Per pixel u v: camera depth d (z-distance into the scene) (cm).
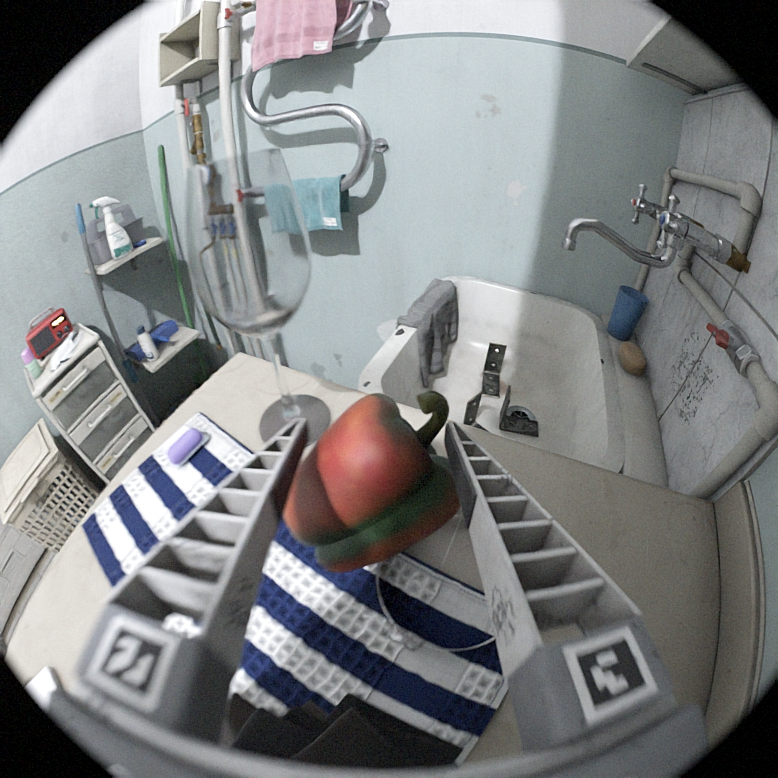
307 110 51.7
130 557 18.1
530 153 50.3
